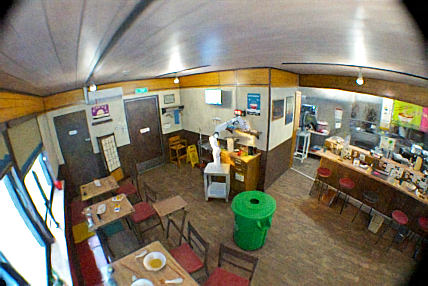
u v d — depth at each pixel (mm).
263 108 3041
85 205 2505
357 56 988
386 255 1349
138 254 1436
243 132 3290
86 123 3310
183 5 502
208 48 1307
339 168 2897
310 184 3552
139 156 4510
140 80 3971
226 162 3518
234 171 3406
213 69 3211
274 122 3186
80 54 835
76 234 1796
